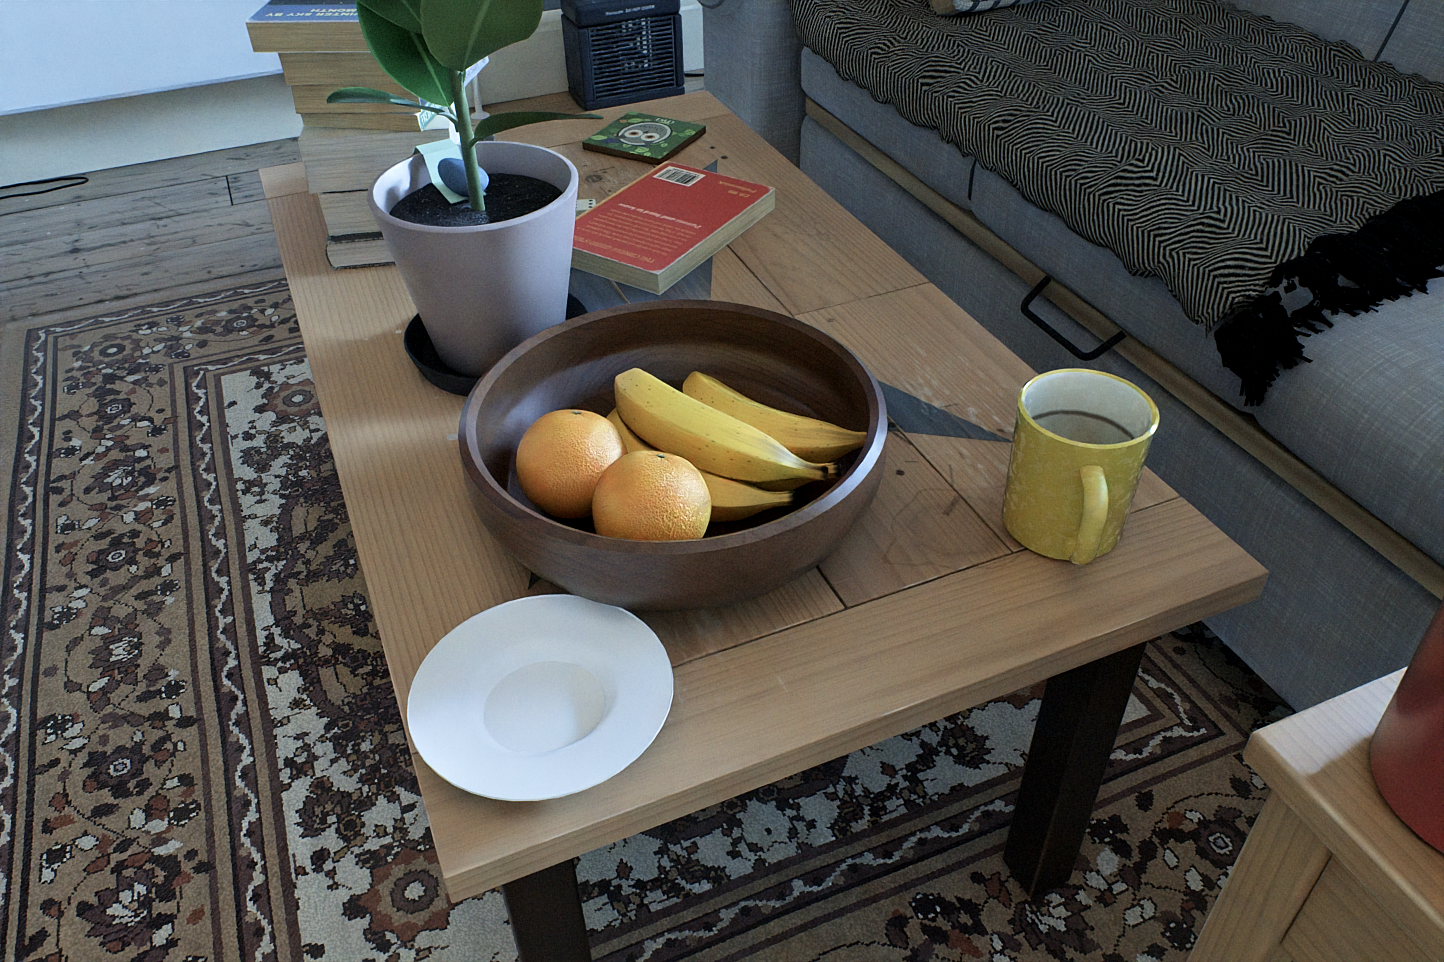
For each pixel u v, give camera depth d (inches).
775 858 39.85
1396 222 36.11
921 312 37.45
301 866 39.96
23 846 40.80
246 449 58.97
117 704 45.84
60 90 80.27
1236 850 39.76
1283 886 18.47
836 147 61.15
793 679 25.31
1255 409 37.55
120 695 46.20
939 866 39.50
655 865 39.73
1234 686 45.48
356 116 38.28
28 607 50.24
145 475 57.44
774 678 25.34
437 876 39.55
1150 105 47.20
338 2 37.12
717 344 32.65
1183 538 28.66
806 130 63.68
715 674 25.47
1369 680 36.49
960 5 55.77
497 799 23.01
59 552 53.03
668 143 47.78
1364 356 34.03
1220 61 50.78
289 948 37.59
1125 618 26.55
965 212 51.18
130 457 58.63
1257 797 41.43
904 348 35.77
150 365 65.40
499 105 96.64
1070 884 38.89
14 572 52.03
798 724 24.33
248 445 59.24
